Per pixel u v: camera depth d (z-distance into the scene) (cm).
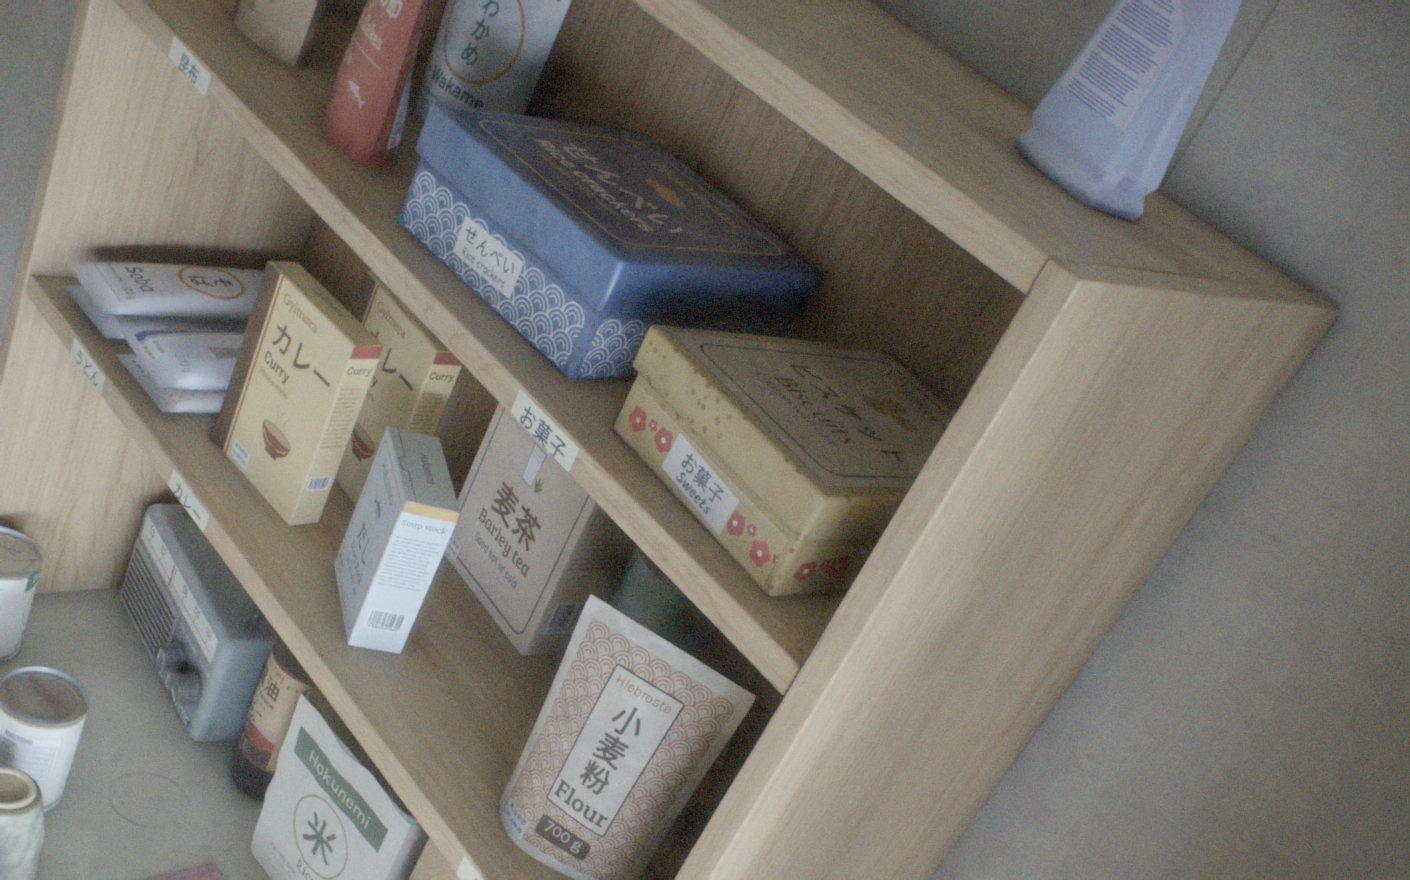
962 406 73.4
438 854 125.0
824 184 110.4
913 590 78.9
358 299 129.1
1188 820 96.9
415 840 132.8
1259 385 87.4
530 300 99.7
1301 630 90.9
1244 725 93.9
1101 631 98.2
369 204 108.1
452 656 120.2
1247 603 93.0
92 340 135.3
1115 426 80.1
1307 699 91.1
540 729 104.7
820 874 97.4
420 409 124.7
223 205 147.0
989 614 86.4
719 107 116.4
